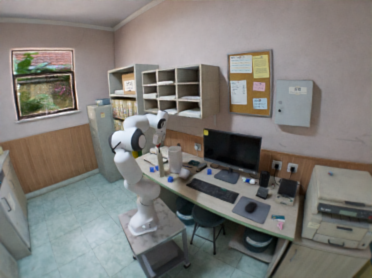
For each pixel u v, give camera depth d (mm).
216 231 1352
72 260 851
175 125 1877
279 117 1042
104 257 975
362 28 615
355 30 652
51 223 1203
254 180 1110
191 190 1120
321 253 513
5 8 964
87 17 1896
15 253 613
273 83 1114
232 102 1353
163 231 815
